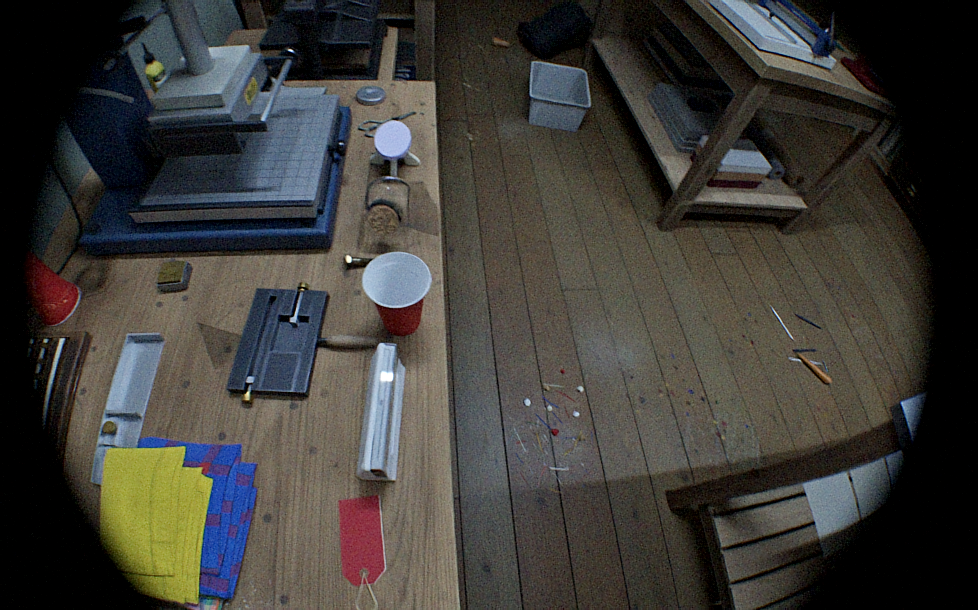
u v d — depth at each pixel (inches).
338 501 16.79
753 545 38.73
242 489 16.01
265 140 24.70
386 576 15.41
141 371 18.65
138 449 15.88
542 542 45.12
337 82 34.14
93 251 21.60
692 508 48.47
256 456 17.36
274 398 18.91
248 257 23.19
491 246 68.85
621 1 98.53
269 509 16.24
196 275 22.14
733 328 64.55
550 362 57.98
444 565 15.87
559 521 46.57
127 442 16.71
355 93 33.38
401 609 14.79
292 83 33.58
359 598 14.84
